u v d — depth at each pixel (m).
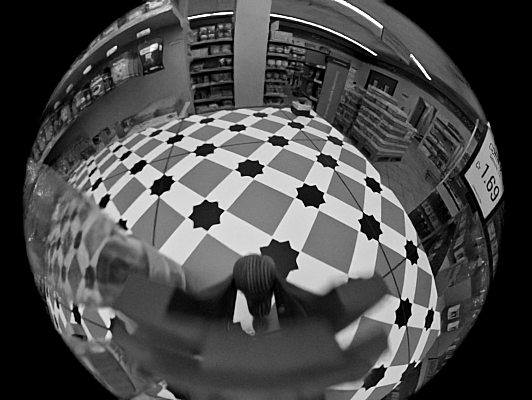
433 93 1.480
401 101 3.179
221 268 0.222
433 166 2.675
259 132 0.457
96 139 0.527
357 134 2.199
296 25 2.421
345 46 3.115
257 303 0.118
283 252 0.244
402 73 2.268
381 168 1.992
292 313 0.067
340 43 3.015
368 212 0.303
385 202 0.328
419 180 2.062
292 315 0.067
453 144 1.549
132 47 0.239
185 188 0.307
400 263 0.231
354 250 0.250
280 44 1.772
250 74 2.048
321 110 1.789
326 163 0.389
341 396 0.075
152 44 0.242
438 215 0.765
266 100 2.643
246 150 0.394
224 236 0.253
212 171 0.340
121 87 0.454
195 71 1.735
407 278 0.209
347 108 2.222
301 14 1.477
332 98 1.627
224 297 0.079
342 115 2.458
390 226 0.285
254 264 0.102
